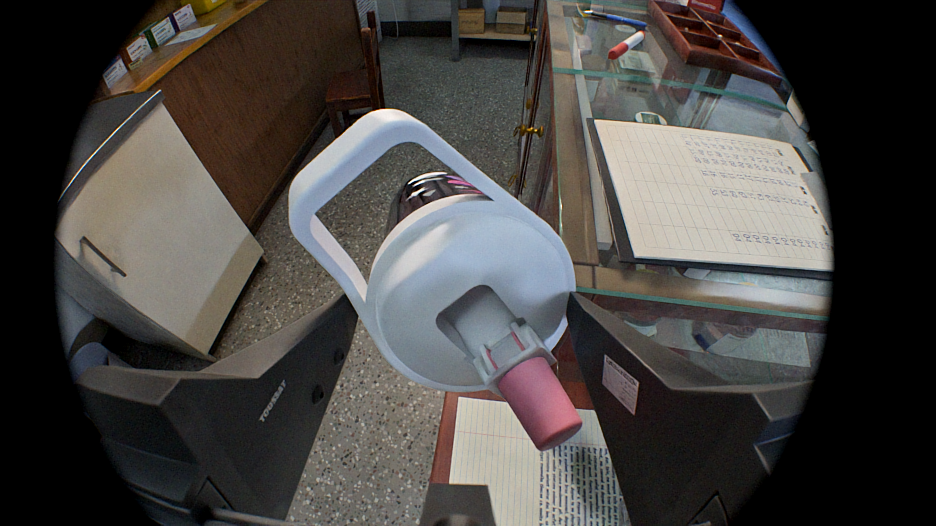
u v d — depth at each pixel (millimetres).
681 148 367
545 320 118
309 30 1809
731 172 342
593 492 365
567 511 355
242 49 1342
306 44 1809
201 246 1129
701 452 58
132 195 846
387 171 1887
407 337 109
